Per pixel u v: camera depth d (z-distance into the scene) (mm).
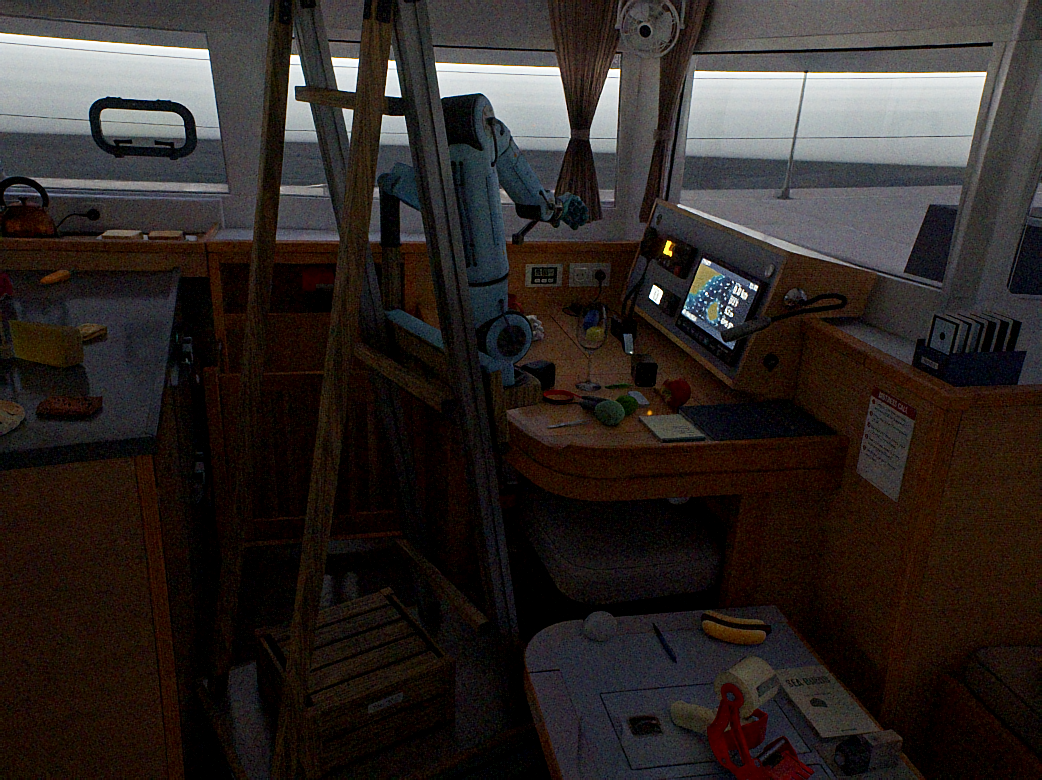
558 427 2052
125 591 1651
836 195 4673
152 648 1711
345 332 1467
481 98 1642
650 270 2862
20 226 2777
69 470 1538
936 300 2030
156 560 1649
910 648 1906
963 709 1879
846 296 2162
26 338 1928
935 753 1981
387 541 3055
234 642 2514
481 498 1744
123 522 1603
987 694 1848
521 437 2039
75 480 1547
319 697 1823
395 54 1399
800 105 4425
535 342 2692
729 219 3921
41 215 2814
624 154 3140
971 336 1767
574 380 2372
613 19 2940
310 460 2885
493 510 1772
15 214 2780
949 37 1943
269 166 1729
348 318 1462
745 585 2137
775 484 2016
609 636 1908
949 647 1924
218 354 2882
